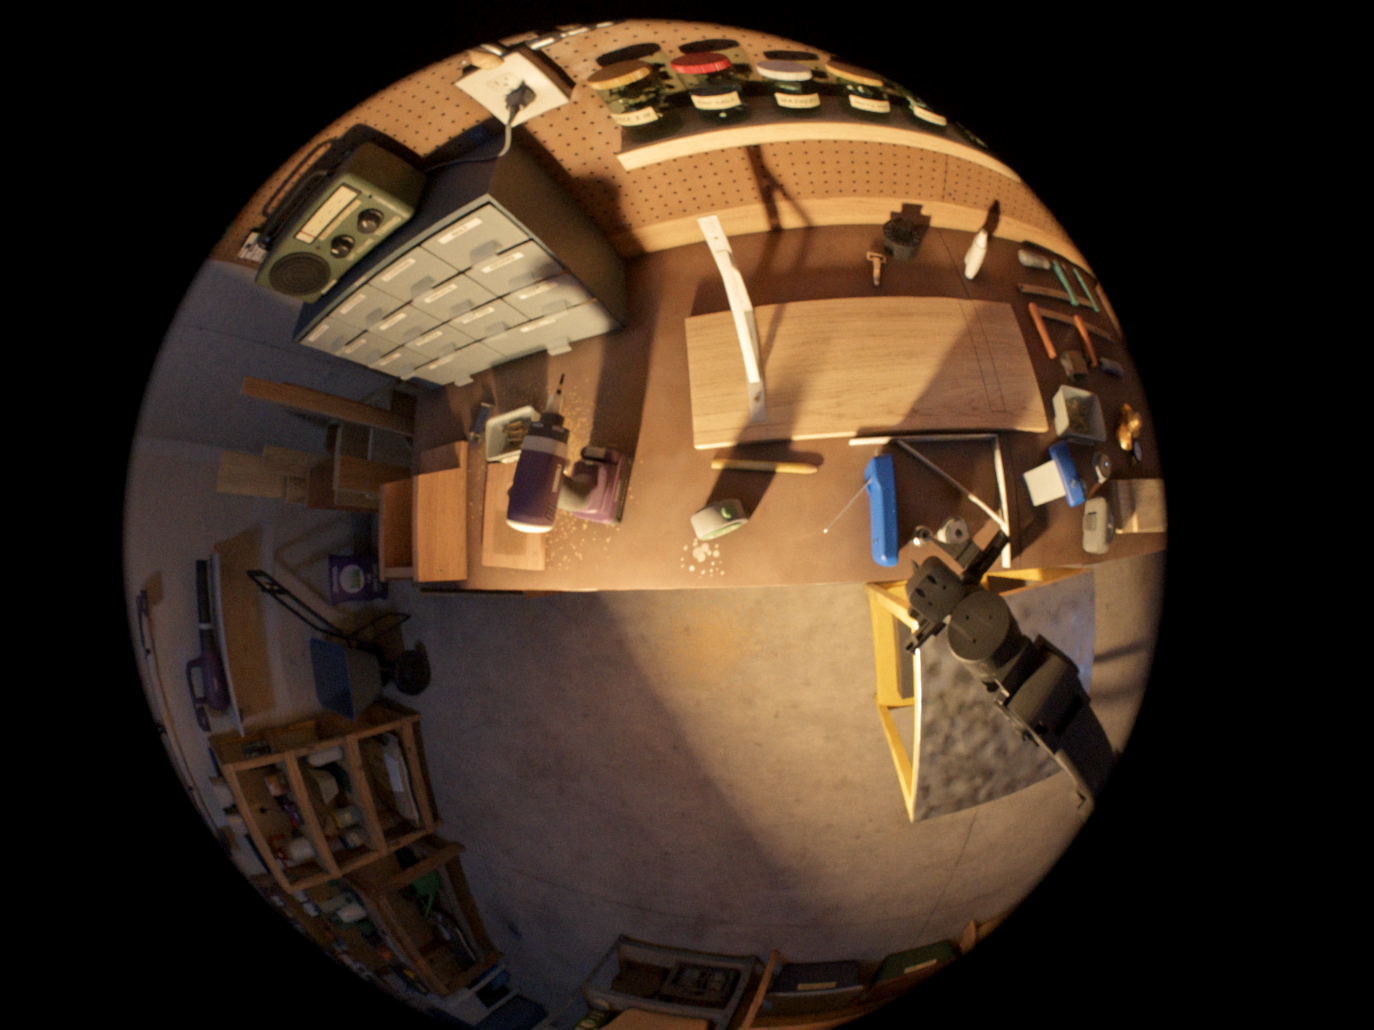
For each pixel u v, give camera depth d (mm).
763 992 1040
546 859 1849
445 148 378
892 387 562
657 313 728
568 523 779
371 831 1631
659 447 719
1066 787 904
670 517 709
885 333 563
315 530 2004
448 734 2089
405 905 1946
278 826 1318
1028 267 441
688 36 194
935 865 1151
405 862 1961
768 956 1376
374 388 1266
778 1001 1035
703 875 1543
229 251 321
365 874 1767
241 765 1030
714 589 1588
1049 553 469
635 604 1700
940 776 587
